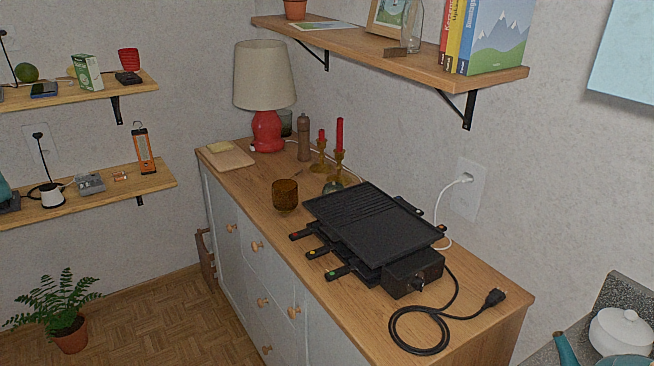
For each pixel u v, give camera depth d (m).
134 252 2.044
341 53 1.009
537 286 0.973
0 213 1.476
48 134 1.625
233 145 1.654
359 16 1.261
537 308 0.989
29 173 1.655
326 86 1.524
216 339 1.906
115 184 1.678
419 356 0.823
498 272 1.038
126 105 1.741
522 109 0.886
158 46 1.712
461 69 0.780
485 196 1.033
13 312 1.851
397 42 1.043
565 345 0.650
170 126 1.878
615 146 0.751
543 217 0.912
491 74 0.790
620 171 0.755
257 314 1.521
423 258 0.976
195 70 1.833
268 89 1.445
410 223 1.066
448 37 0.774
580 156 0.809
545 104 0.841
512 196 0.966
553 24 0.786
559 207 0.874
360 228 1.045
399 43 1.033
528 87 0.862
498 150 0.965
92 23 1.558
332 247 1.048
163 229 2.076
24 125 1.574
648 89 0.386
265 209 1.275
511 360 1.104
